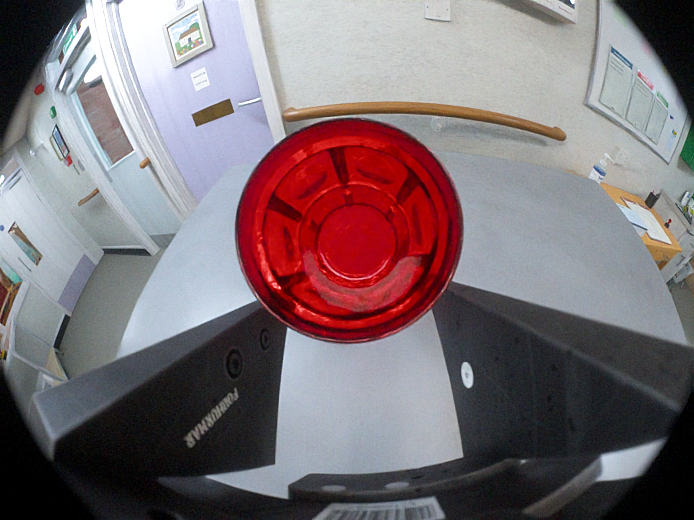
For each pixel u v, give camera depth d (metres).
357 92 0.638
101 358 0.946
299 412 0.173
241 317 0.058
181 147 0.901
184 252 0.336
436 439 0.143
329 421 0.167
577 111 0.442
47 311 0.825
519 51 0.376
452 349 0.068
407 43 0.472
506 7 0.261
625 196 0.523
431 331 0.214
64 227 1.175
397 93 0.624
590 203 0.323
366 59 0.537
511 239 0.280
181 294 0.275
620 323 0.149
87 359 0.907
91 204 1.151
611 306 0.171
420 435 0.149
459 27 0.384
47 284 0.881
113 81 0.416
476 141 0.709
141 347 0.216
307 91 0.643
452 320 0.069
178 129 0.815
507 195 0.349
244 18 0.383
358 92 0.638
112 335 1.105
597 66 0.235
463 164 0.429
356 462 0.138
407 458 0.136
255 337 0.063
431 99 0.619
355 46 0.502
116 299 1.364
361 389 0.185
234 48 0.570
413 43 0.468
